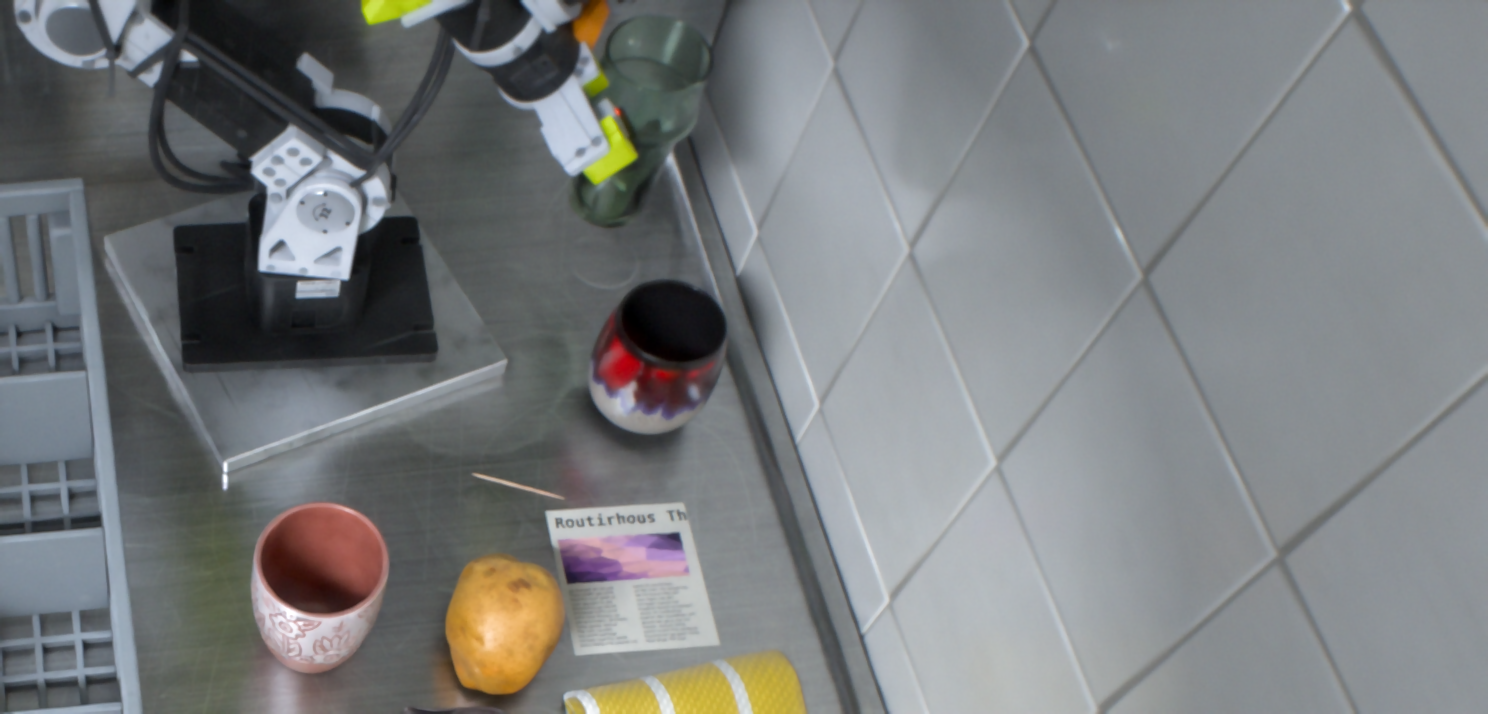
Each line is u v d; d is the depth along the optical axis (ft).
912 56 3.086
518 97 3.251
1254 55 2.227
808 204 3.569
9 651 3.509
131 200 4.075
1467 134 1.910
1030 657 2.911
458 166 4.138
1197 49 2.334
